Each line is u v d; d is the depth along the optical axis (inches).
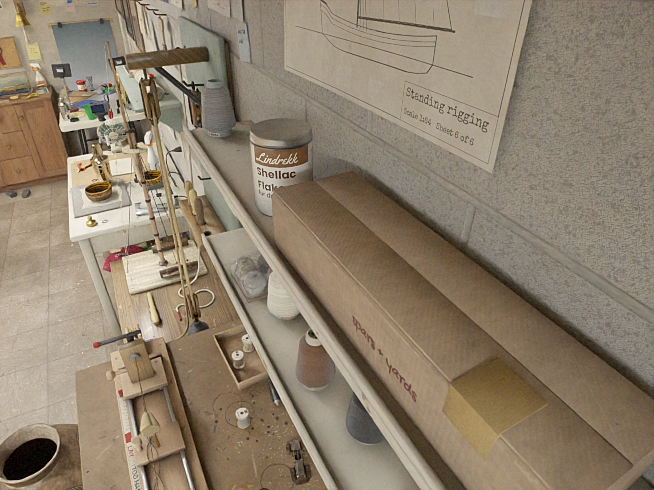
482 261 18.00
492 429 11.13
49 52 150.60
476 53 15.09
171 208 52.01
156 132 45.55
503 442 11.03
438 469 13.68
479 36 14.78
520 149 14.87
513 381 12.38
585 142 12.66
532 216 15.14
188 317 63.09
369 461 25.52
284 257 23.00
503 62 14.15
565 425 11.25
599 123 12.12
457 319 14.56
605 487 9.84
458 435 12.63
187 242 83.32
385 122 21.74
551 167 13.94
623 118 11.47
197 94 49.34
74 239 76.09
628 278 12.49
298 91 30.43
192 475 36.92
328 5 23.17
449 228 19.38
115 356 47.65
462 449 12.63
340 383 30.18
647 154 11.14
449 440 13.15
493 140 15.31
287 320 35.20
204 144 35.73
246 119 42.70
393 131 21.33
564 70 12.64
